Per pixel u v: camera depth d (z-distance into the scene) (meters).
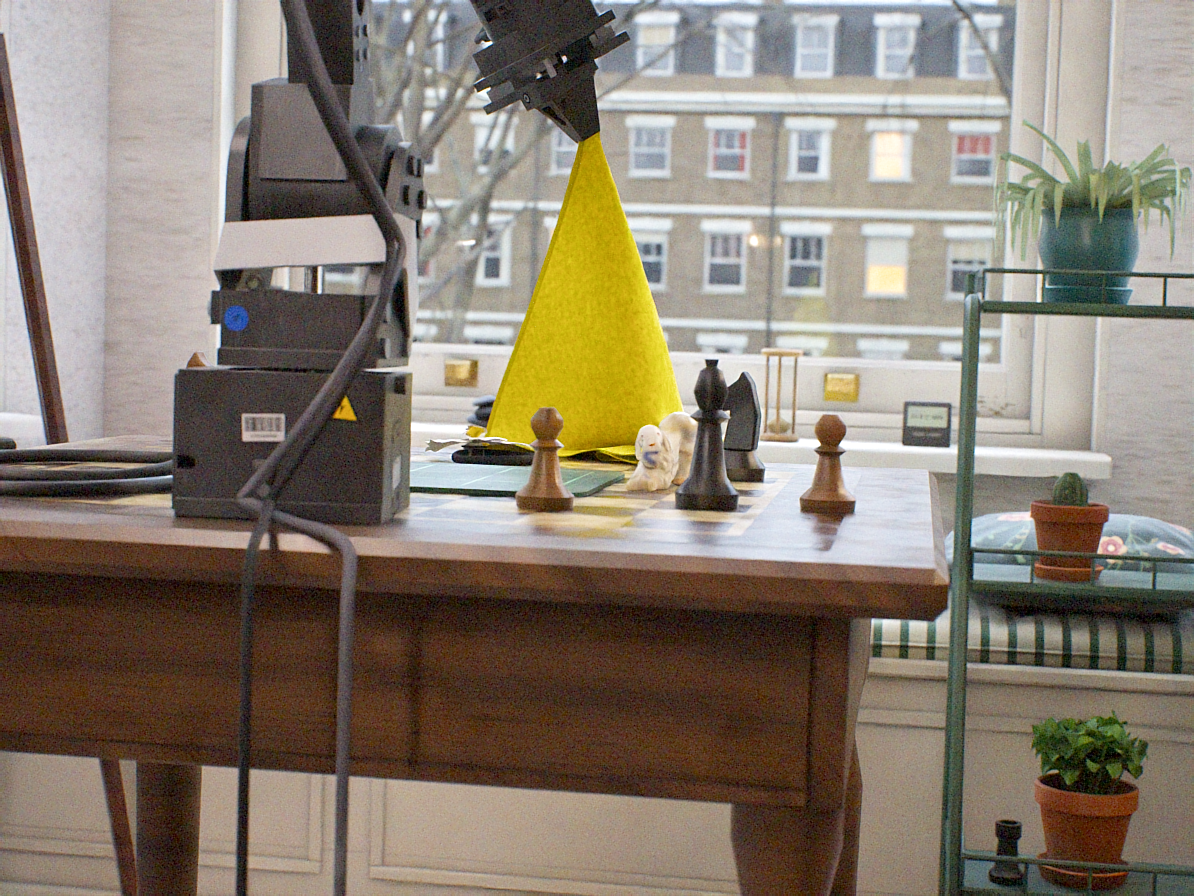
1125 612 2.292
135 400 2.897
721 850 2.284
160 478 1.008
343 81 0.929
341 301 0.892
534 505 0.985
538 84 1.329
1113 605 2.216
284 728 0.880
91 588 0.892
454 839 2.335
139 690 0.891
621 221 1.388
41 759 2.415
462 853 2.334
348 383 0.840
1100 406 2.673
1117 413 2.670
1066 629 2.217
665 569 0.808
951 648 2.173
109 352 2.899
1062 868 1.914
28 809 2.421
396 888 2.350
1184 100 2.633
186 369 0.891
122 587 0.889
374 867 2.348
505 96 1.370
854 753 1.329
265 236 0.918
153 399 2.892
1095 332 2.727
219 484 0.894
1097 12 2.703
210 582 0.882
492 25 1.347
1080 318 2.729
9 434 2.685
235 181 0.928
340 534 0.825
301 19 0.869
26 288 2.221
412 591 0.831
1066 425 2.740
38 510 0.904
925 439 2.682
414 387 2.913
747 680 0.845
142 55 2.866
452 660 0.866
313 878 2.366
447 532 0.868
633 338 1.382
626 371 1.379
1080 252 2.012
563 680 0.858
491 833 2.327
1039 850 2.224
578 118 1.362
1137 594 1.967
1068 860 1.907
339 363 0.853
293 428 0.848
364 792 2.350
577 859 2.312
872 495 1.142
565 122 1.368
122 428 2.902
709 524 0.939
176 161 2.866
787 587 0.800
